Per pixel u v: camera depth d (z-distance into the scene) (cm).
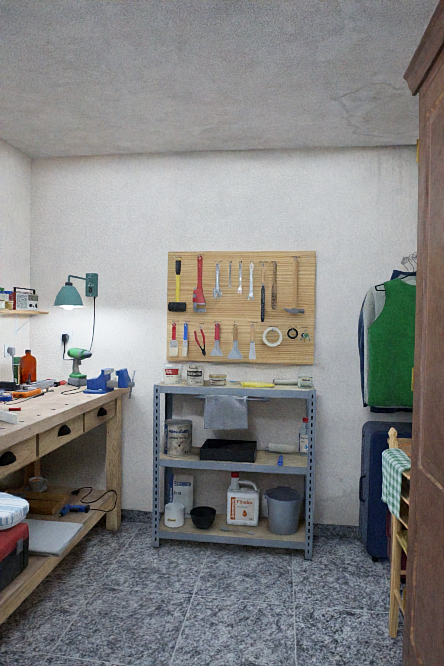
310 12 145.2
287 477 267.7
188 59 173.7
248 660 164.9
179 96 203.2
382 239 257.0
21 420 170.4
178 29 155.3
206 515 260.6
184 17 148.9
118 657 165.1
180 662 163.3
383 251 257.1
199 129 238.7
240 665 162.3
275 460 247.2
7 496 102.1
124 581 215.2
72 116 224.3
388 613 193.0
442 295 105.8
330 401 263.2
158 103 210.1
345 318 260.9
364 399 238.4
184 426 251.8
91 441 283.6
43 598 199.8
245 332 265.9
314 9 143.7
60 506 239.6
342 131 237.7
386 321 224.7
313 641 175.4
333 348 262.2
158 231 274.4
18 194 271.7
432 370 111.9
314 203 261.6
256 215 266.2
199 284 264.1
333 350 262.2
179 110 217.0
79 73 184.3
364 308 234.7
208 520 248.5
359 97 200.9
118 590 207.7
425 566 112.7
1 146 253.6
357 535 261.8
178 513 252.9
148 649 169.7
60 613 189.7
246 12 145.9
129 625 183.3
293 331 262.1
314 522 266.2
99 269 280.1
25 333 283.0
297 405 265.8
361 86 191.3
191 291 269.6
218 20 150.2
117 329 279.5
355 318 260.1
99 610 192.6
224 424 234.7
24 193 278.1
